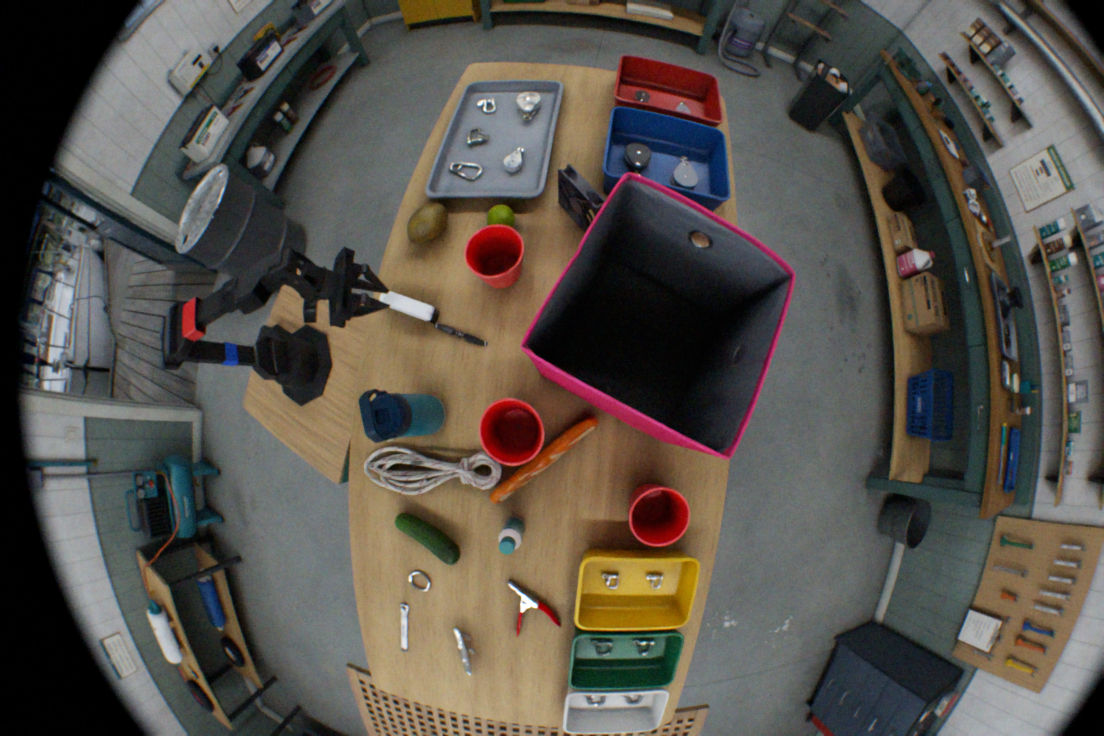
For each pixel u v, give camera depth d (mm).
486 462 583
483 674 530
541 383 631
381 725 543
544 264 661
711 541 628
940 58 904
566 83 735
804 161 1862
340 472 660
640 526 578
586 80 744
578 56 1776
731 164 752
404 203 644
